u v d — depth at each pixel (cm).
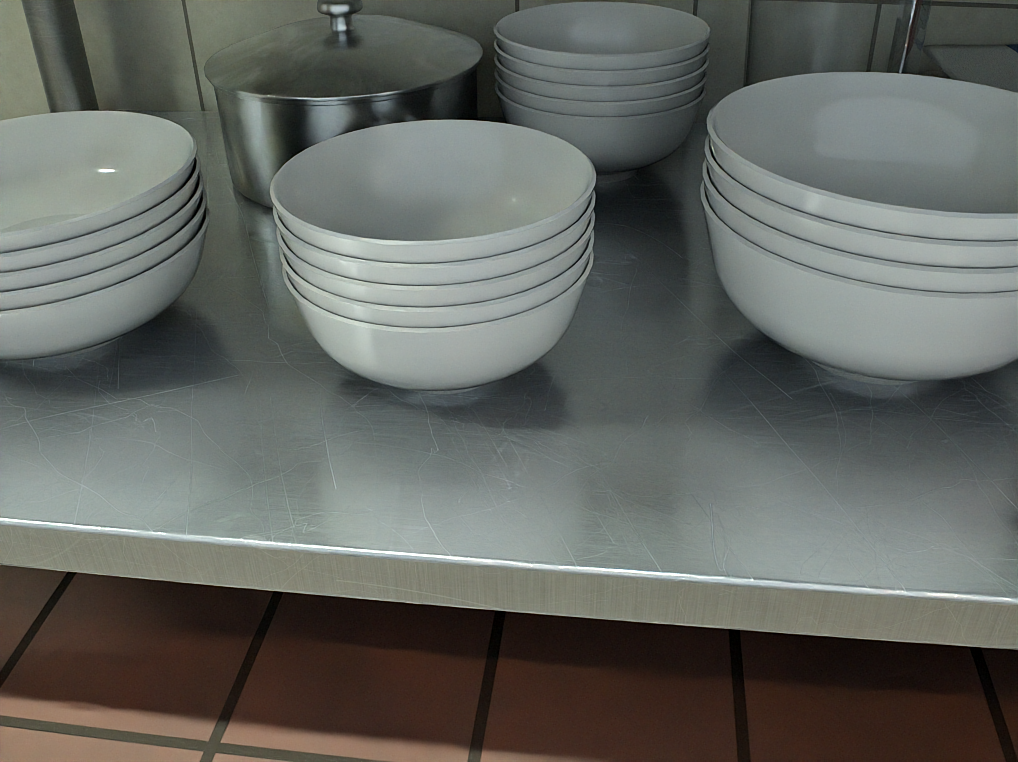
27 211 57.8
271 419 48.7
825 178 56.1
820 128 55.8
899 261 40.7
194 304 58.7
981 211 52.9
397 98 64.7
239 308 58.1
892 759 54.5
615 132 66.7
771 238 43.7
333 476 44.9
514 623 63.6
